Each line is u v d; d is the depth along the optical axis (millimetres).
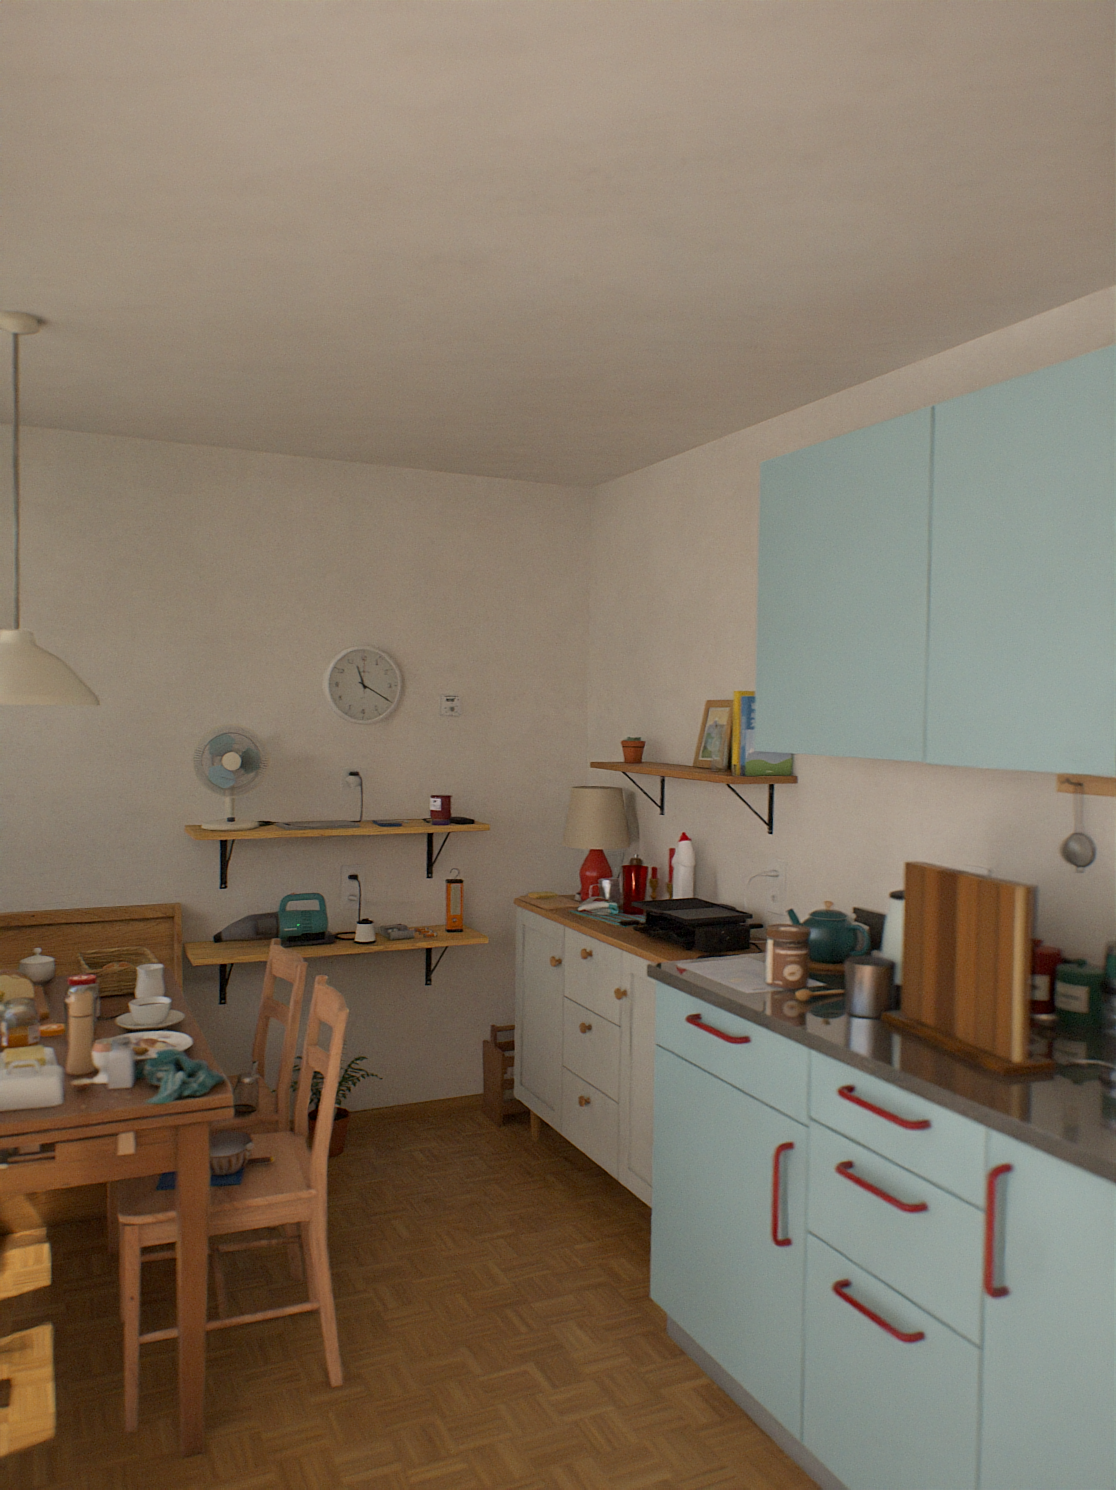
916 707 2296
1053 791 2418
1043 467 2007
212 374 2990
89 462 3658
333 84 1591
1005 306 2408
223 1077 2340
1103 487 1894
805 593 2627
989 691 2120
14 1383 2530
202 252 2187
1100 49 1480
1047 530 1999
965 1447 1812
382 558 4082
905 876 2227
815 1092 2161
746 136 1717
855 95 1599
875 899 2930
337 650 4024
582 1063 3520
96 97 1635
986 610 2127
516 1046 4002
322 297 2417
